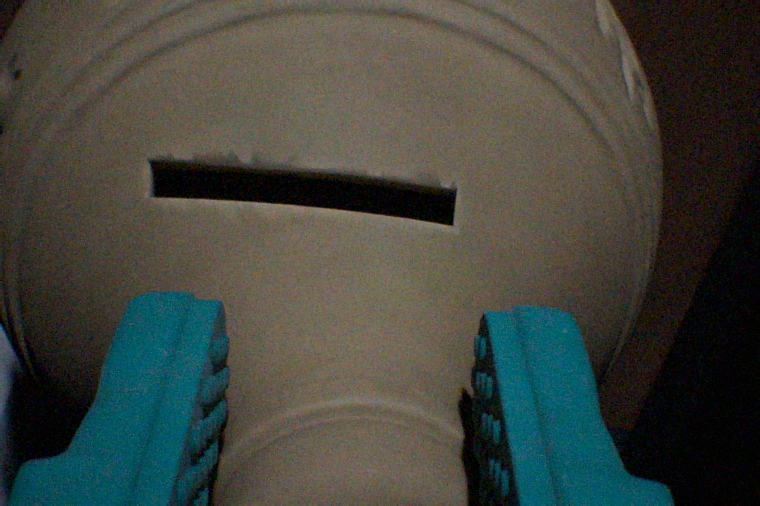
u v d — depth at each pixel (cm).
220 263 15.3
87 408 18.0
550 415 11.5
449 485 13.3
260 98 15.4
